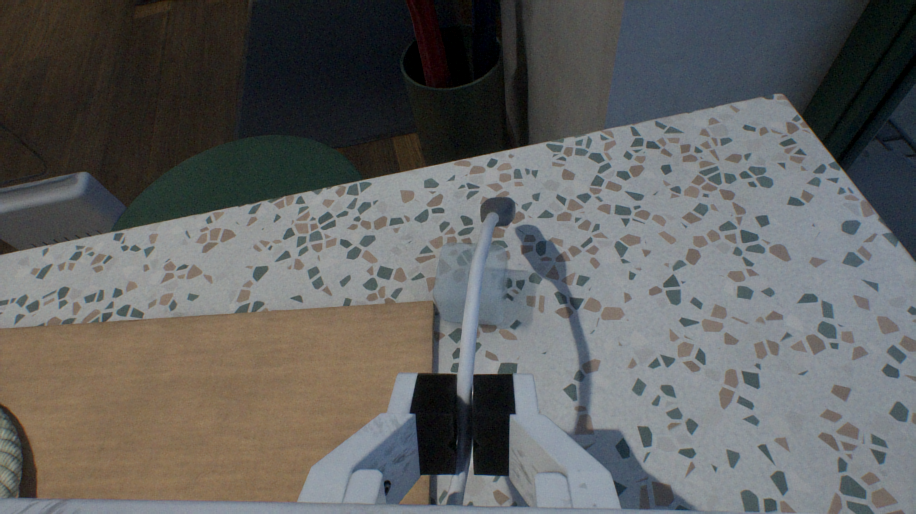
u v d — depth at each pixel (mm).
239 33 1993
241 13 2069
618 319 185
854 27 558
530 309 191
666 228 203
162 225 238
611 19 532
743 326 178
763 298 182
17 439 181
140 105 1824
